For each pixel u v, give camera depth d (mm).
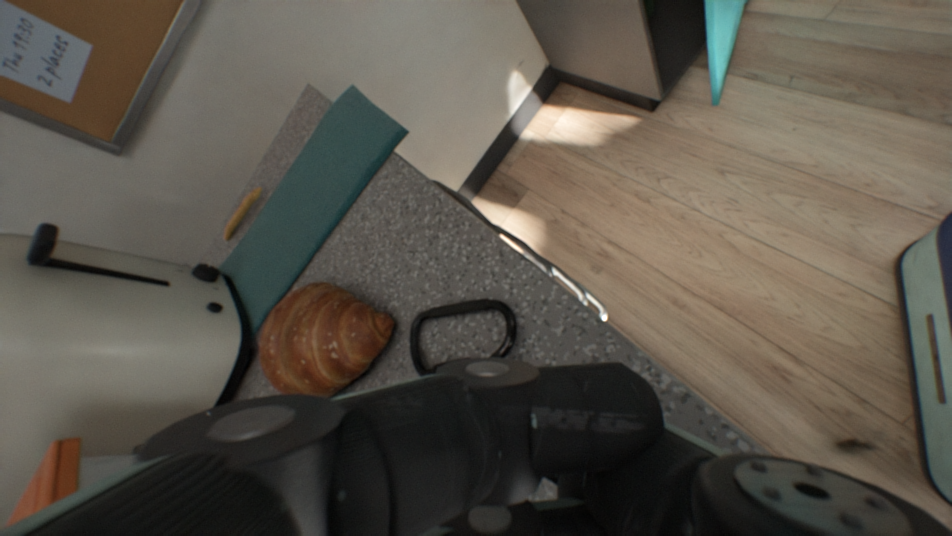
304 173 401
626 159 1154
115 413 293
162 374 304
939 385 568
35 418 261
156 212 889
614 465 69
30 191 744
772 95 969
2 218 743
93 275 302
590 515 75
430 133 1200
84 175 777
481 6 1059
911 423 687
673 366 930
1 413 248
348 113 378
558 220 1234
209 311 347
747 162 960
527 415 66
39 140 712
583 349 180
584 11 935
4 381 242
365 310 248
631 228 1087
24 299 252
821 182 861
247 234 447
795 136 915
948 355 545
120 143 767
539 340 195
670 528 56
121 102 738
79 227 821
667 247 1015
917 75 816
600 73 1143
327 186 363
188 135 840
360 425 50
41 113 685
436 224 264
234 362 345
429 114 1159
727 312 897
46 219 782
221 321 347
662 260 1014
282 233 392
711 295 925
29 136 701
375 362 262
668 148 1088
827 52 925
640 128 1156
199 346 322
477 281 229
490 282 223
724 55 888
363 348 239
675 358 933
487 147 1374
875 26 884
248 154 932
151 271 348
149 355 295
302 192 392
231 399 364
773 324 841
